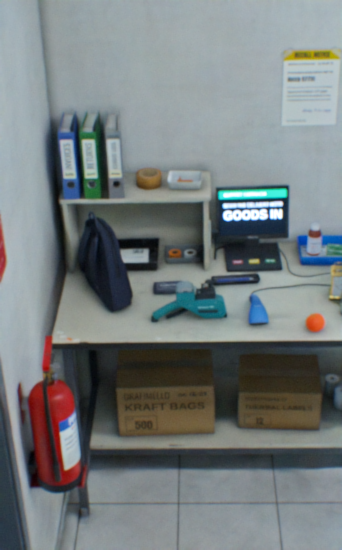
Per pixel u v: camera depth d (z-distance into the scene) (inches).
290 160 139.34
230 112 135.48
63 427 110.03
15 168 110.17
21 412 111.02
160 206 143.36
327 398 154.32
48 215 133.75
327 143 137.68
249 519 142.63
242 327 126.34
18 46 113.09
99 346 124.81
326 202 142.97
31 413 109.64
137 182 135.75
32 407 108.95
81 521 143.30
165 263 141.98
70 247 138.11
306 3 126.67
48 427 108.38
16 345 109.27
